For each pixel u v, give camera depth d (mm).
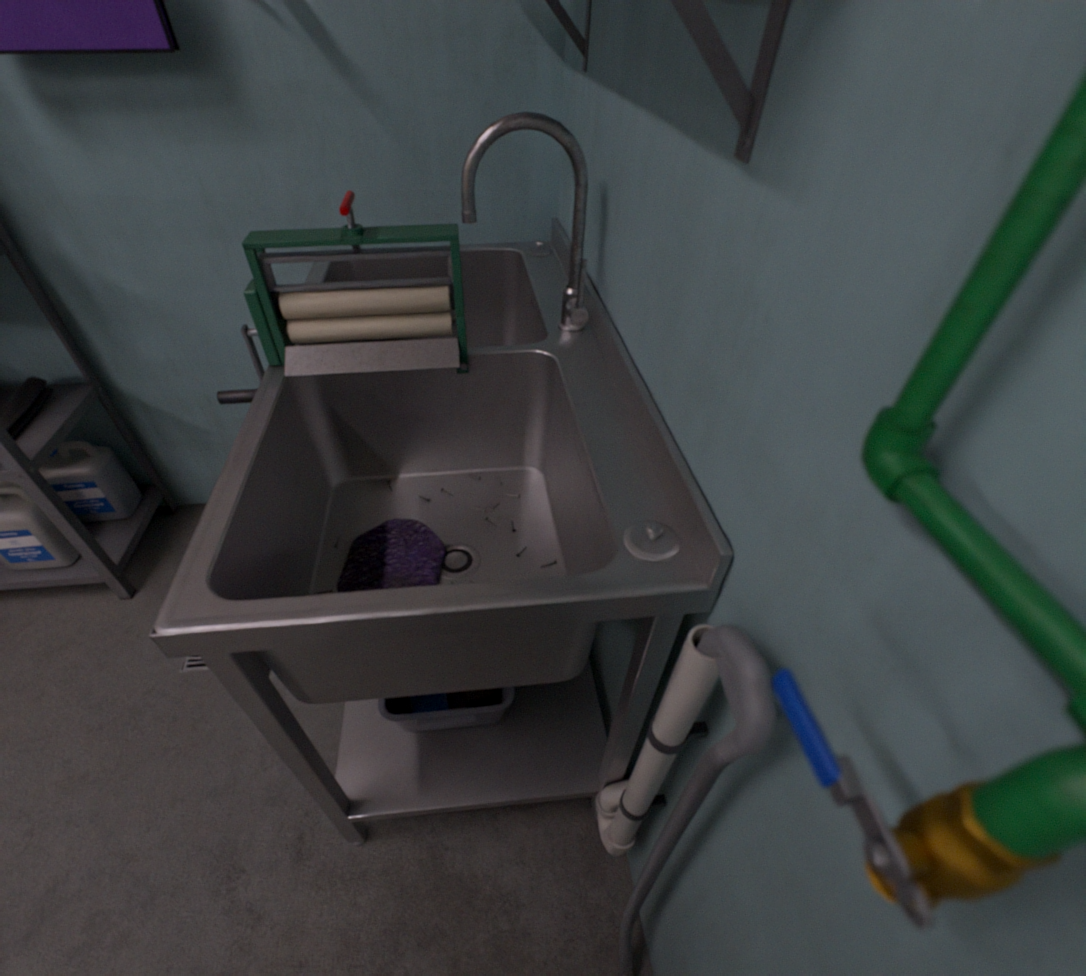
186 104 1219
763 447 514
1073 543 252
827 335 412
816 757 264
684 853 825
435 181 1372
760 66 465
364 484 1181
